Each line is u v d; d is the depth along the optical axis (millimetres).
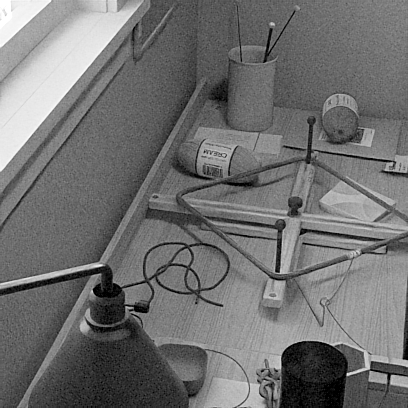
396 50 2814
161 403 1112
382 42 2814
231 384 1850
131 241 2262
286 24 2754
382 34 2806
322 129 2753
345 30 2825
